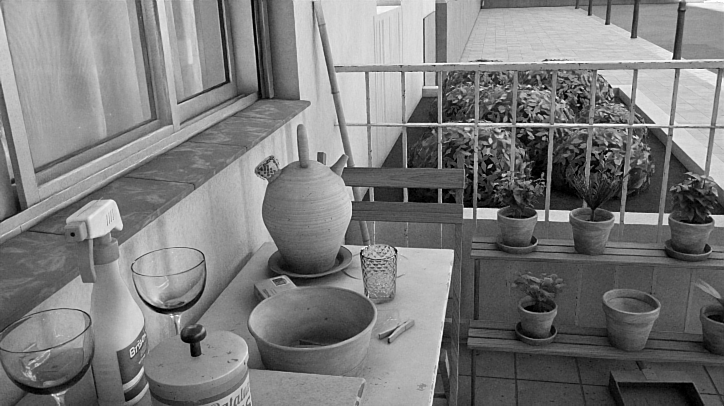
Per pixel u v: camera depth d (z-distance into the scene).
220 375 0.564
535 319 1.905
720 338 1.826
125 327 0.697
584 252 1.998
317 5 1.889
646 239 2.184
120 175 1.133
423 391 0.922
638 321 1.826
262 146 1.513
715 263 1.910
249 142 1.361
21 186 0.910
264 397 0.725
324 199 1.215
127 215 0.958
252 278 1.290
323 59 2.032
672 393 2.048
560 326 2.033
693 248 1.925
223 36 1.720
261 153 1.508
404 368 0.978
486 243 2.113
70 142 1.018
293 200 1.206
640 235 2.183
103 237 0.679
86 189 1.040
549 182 2.118
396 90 3.571
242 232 1.405
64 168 1.006
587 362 2.232
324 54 1.934
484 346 1.944
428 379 0.949
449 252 1.372
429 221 1.765
